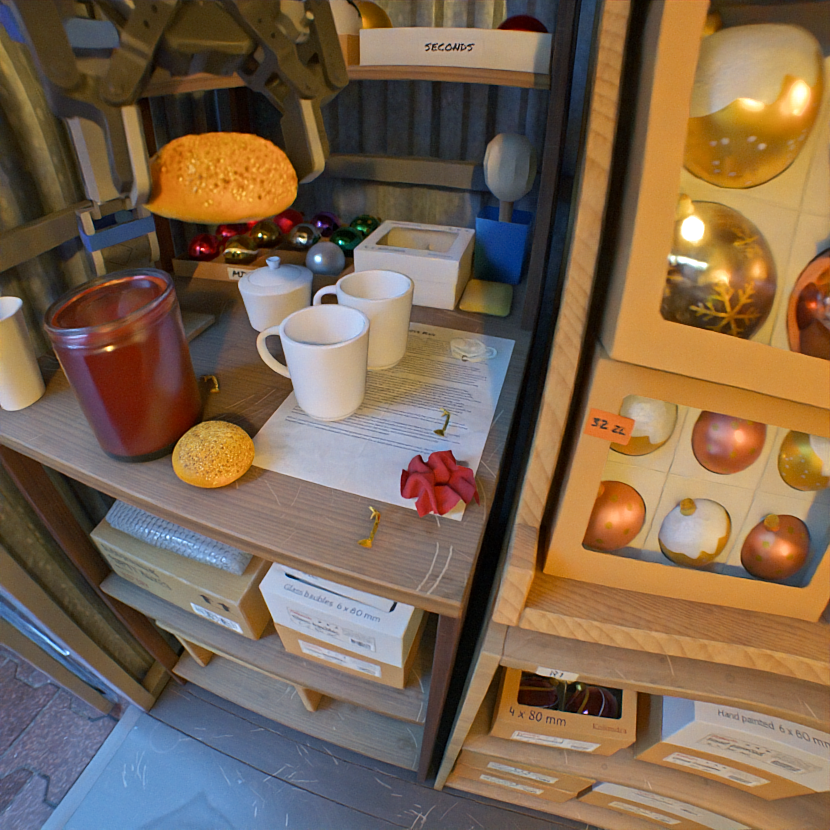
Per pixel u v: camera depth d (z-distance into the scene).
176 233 0.884
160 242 0.736
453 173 0.843
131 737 0.893
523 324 0.630
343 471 0.426
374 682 0.637
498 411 0.500
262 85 0.209
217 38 0.176
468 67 0.458
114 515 0.704
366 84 0.819
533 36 0.431
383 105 0.844
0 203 0.535
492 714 0.625
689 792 0.521
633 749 0.569
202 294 0.710
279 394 0.513
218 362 0.560
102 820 0.778
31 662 0.714
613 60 0.252
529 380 1.123
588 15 0.652
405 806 0.830
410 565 0.353
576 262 0.294
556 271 0.949
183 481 0.408
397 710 0.604
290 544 0.363
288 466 0.429
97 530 0.677
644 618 0.295
